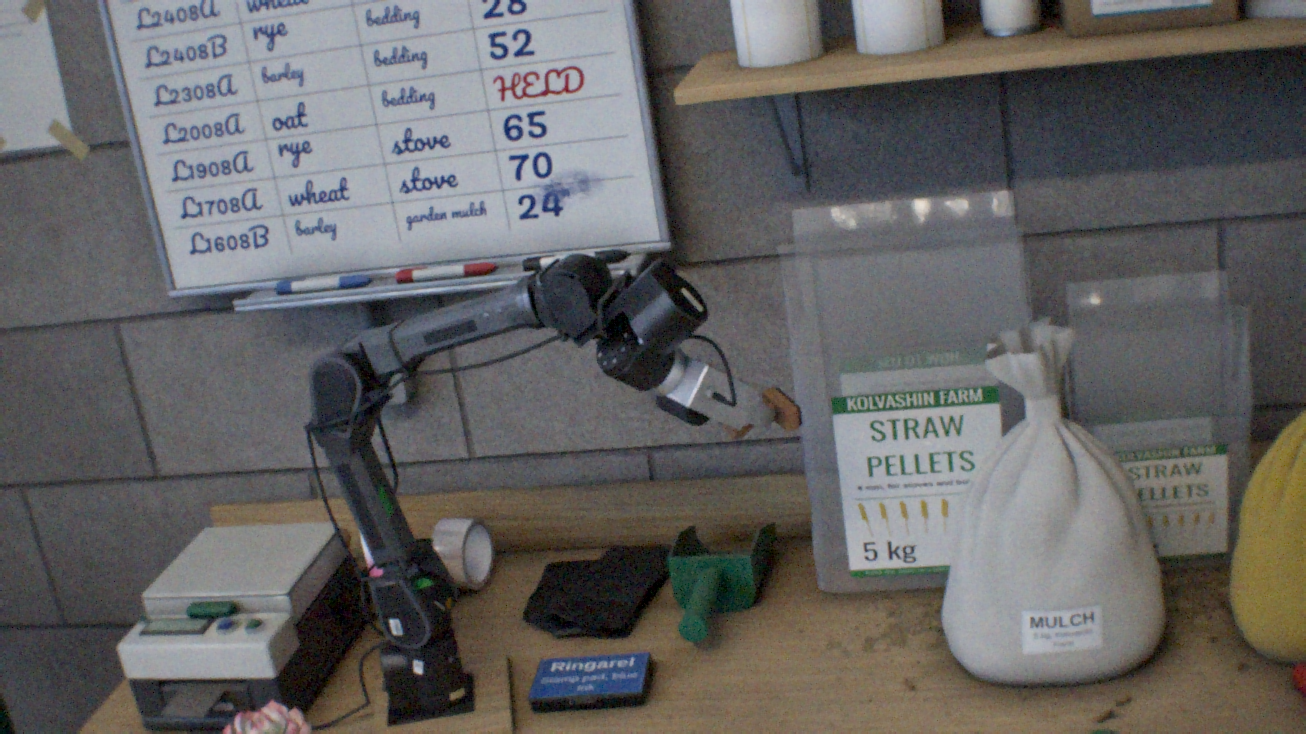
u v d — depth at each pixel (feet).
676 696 5.592
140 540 7.510
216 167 6.503
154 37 6.337
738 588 6.075
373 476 5.403
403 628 5.476
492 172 6.272
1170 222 5.959
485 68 6.114
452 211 6.369
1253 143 5.779
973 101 5.942
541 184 6.250
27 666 7.985
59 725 8.096
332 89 6.271
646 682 5.649
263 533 6.311
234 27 6.252
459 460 6.979
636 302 4.781
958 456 5.746
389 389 5.159
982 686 5.328
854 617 5.921
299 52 6.239
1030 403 5.078
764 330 6.464
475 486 7.013
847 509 5.917
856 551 5.981
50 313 7.127
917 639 5.694
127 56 6.392
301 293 6.512
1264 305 6.002
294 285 6.492
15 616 7.870
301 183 6.454
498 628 6.279
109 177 6.799
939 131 6.012
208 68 6.342
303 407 7.038
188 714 5.550
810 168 6.170
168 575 6.058
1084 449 5.057
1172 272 6.031
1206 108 5.768
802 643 5.803
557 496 6.768
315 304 6.397
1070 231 6.054
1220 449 5.601
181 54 6.342
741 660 5.758
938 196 6.109
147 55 6.373
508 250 6.385
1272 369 6.091
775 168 6.198
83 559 7.630
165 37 6.327
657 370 4.909
